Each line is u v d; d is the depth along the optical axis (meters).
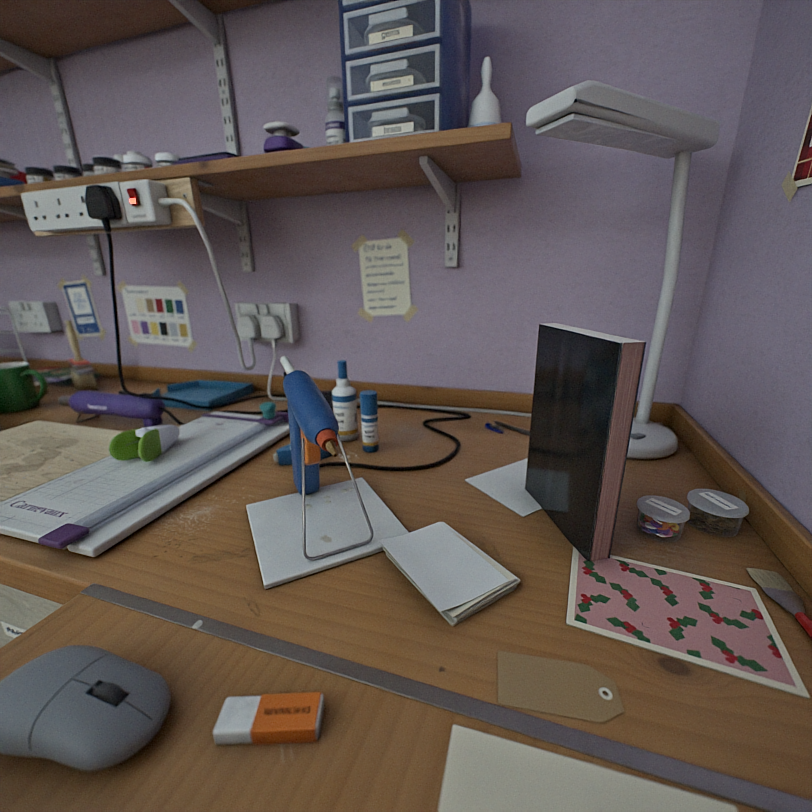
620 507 0.478
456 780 0.221
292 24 0.742
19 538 0.438
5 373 0.833
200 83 0.829
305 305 0.906
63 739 0.219
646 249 0.674
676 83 0.601
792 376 0.414
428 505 0.488
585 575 0.369
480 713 0.254
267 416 0.705
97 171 0.733
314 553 0.396
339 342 0.907
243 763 0.231
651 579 0.363
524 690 0.269
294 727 0.238
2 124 1.022
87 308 1.118
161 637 0.314
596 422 0.358
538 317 0.759
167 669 0.288
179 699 0.267
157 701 0.248
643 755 0.231
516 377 0.806
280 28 0.750
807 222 0.412
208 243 0.667
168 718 0.256
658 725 0.247
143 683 0.252
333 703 0.263
